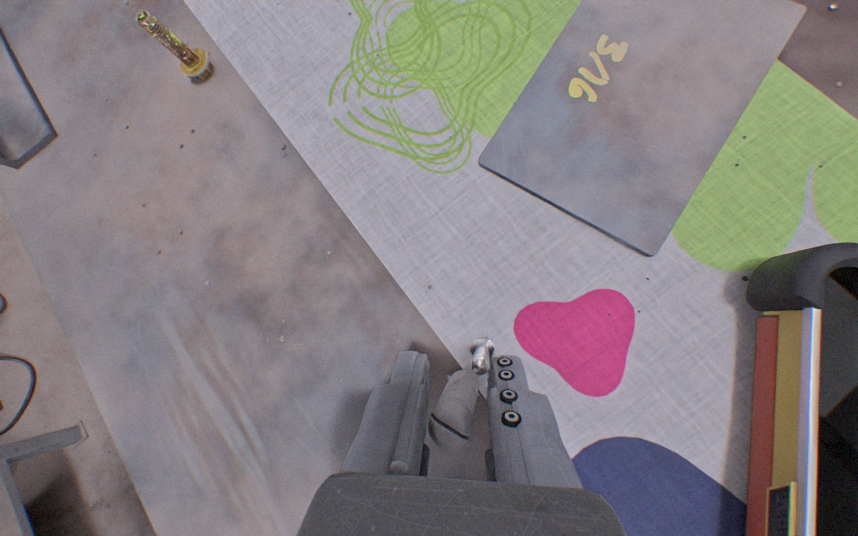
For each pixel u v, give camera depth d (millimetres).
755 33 177
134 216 227
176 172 228
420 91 208
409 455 81
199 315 208
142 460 199
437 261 189
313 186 210
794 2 176
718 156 175
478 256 186
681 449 157
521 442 84
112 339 215
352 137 210
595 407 165
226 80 234
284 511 181
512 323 178
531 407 96
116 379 210
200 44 242
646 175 174
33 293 1316
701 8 184
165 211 224
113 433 204
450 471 172
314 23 228
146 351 210
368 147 207
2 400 1260
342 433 183
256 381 195
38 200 242
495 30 206
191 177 225
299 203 210
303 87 221
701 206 172
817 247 133
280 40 230
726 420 156
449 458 173
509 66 201
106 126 244
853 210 162
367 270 196
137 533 1099
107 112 246
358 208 202
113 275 222
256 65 230
